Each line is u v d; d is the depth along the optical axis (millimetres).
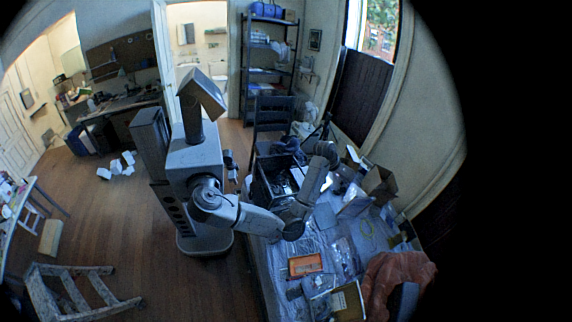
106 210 1474
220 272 1074
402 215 595
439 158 330
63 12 779
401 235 463
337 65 1364
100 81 1860
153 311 797
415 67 377
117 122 2099
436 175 358
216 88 484
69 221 1301
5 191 605
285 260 669
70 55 2234
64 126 3288
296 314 447
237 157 2048
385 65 784
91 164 2048
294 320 425
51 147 2596
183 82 399
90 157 2179
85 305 417
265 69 2042
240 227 459
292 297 517
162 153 523
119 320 671
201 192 438
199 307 857
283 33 1767
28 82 1548
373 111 1159
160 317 767
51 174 1890
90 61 1576
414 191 607
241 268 1091
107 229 1307
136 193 1660
